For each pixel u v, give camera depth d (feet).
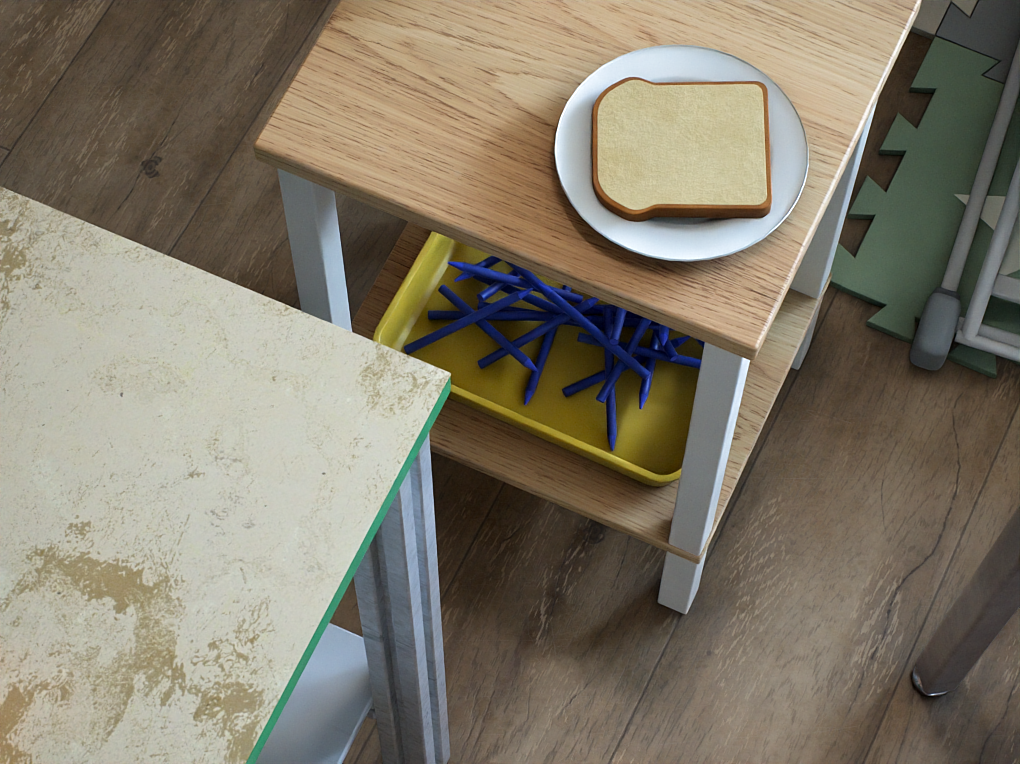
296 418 4.027
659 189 4.877
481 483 6.595
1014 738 6.265
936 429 6.676
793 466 6.622
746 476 6.608
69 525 3.936
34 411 4.032
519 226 4.934
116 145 7.095
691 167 4.899
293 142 5.026
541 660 6.359
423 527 4.573
